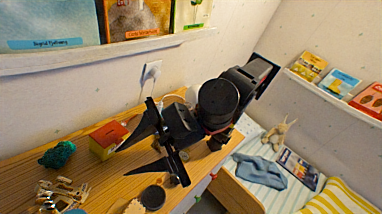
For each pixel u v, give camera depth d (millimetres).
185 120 301
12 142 655
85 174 679
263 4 1297
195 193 1041
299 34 1468
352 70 1368
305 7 1402
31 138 686
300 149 1746
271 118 1809
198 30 782
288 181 1502
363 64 1333
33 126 661
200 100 314
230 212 1381
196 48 1045
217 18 1014
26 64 432
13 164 653
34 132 678
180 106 310
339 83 1395
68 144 671
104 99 798
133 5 572
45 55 443
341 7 1309
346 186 1555
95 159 721
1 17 414
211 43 1126
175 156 371
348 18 1307
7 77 532
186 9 733
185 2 716
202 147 895
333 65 1412
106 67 707
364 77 1350
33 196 610
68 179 602
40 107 634
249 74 424
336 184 1474
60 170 668
